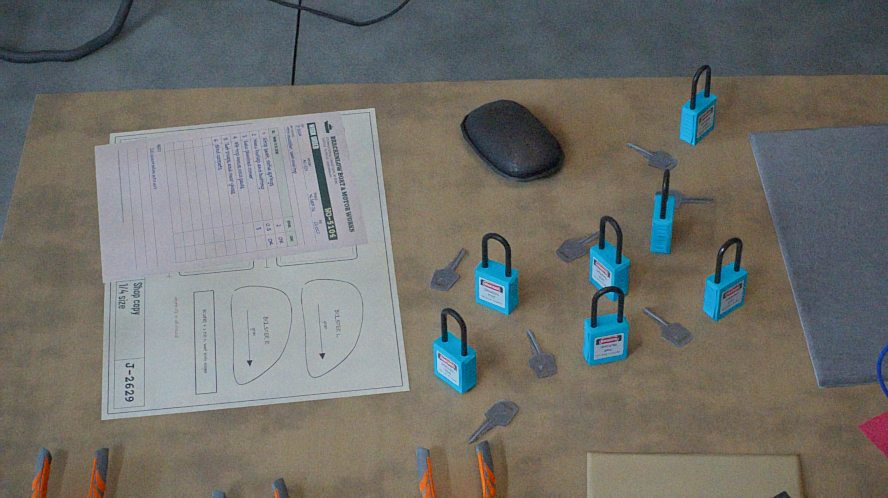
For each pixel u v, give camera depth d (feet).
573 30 11.756
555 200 6.497
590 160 6.641
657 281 6.207
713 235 6.357
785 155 6.615
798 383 5.871
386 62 11.565
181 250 6.355
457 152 6.685
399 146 6.715
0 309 6.174
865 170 6.552
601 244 6.094
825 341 5.974
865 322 6.029
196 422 5.809
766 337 6.015
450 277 6.233
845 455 5.657
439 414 5.816
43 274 6.289
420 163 6.648
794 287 6.149
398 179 6.590
